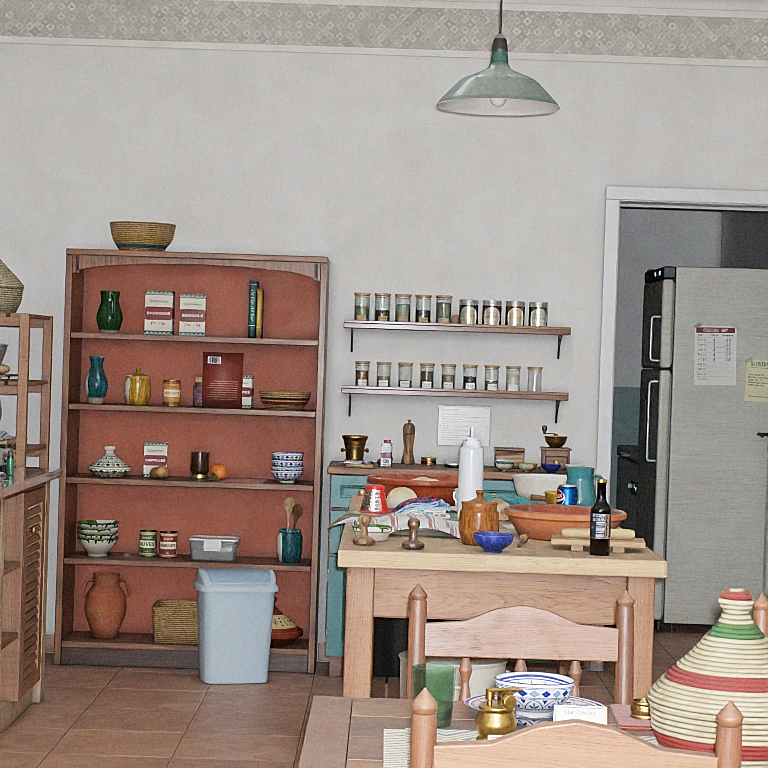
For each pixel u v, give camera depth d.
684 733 2.802
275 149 8.172
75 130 8.175
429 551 4.879
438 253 8.175
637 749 2.336
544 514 5.229
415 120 8.166
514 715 2.931
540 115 8.162
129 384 7.977
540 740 2.340
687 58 8.151
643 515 9.812
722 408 9.397
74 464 8.089
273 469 7.988
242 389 8.031
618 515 5.286
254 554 8.190
